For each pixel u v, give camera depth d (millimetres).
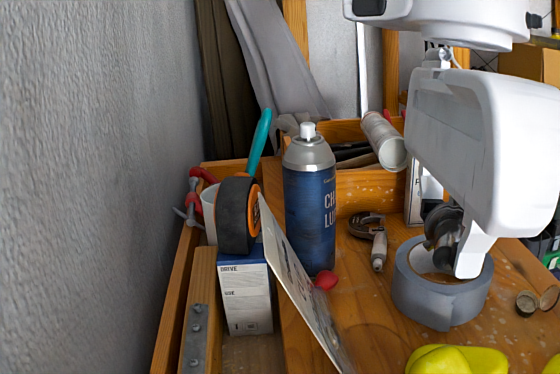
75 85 291
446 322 335
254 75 1000
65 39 266
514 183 147
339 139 814
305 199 402
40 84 228
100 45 345
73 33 280
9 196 185
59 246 246
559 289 321
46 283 218
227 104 1073
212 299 397
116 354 319
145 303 432
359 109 1346
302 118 773
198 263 459
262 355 395
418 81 286
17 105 196
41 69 228
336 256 483
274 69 983
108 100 370
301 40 1214
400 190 559
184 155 799
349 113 1349
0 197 175
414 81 298
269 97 1010
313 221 411
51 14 236
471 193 180
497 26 177
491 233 160
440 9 188
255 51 978
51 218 240
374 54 1273
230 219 374
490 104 147
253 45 974
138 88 482
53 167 252
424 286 344
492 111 146
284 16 1184
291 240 433
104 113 358
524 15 179
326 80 1297
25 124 208
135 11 466
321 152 391
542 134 142
